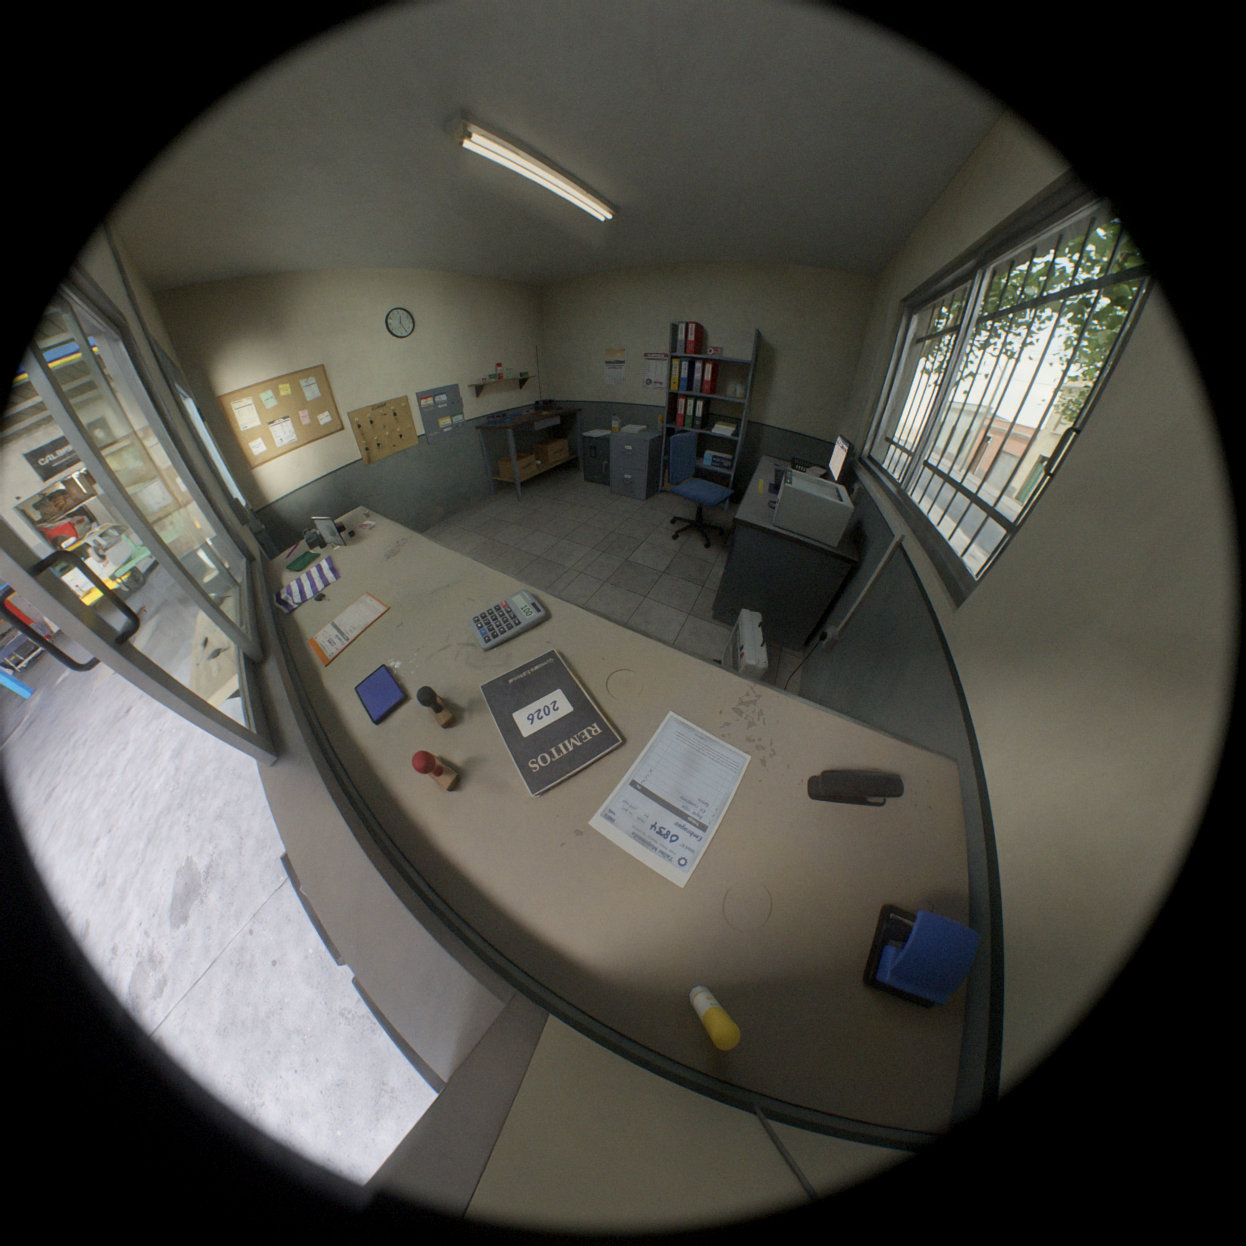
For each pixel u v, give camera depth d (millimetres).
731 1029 100
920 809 268
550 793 352
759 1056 101
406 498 2520
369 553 810
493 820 319
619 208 1043
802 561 1339
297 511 1626
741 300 1872
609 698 465
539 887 260
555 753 385
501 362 2737
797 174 527
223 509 546
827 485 1324
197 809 651
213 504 506
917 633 593
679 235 1348
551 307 2708
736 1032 98
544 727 414
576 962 196
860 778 287
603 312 2529
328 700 423
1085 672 131
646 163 639
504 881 262
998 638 309
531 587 669
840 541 1286
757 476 1939
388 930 155
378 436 1998
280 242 529
